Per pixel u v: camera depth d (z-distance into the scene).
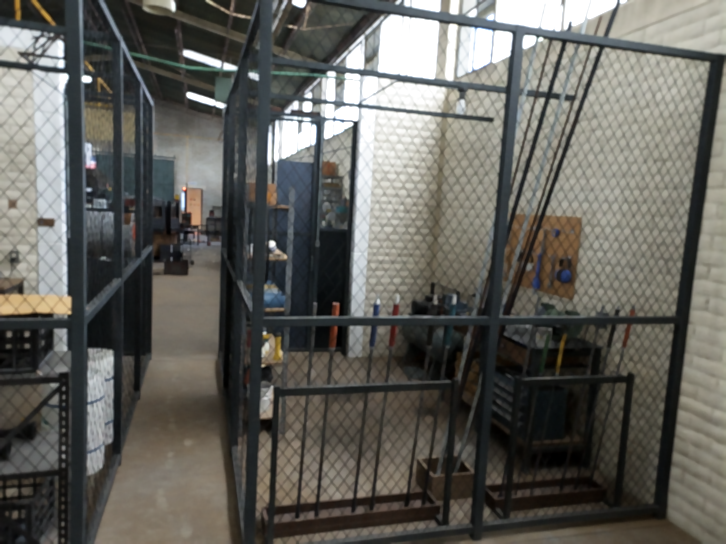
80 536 2.479
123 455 3.833
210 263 15.048
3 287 4.947
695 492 3.241
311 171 6.292
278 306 4.228
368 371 2.922
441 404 5.154
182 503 3.277
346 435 4.344
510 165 2.826
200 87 19.877
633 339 3.683
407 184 6.474
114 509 3.187
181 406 4.760
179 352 6.381
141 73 20.251
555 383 3.237
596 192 4.052
